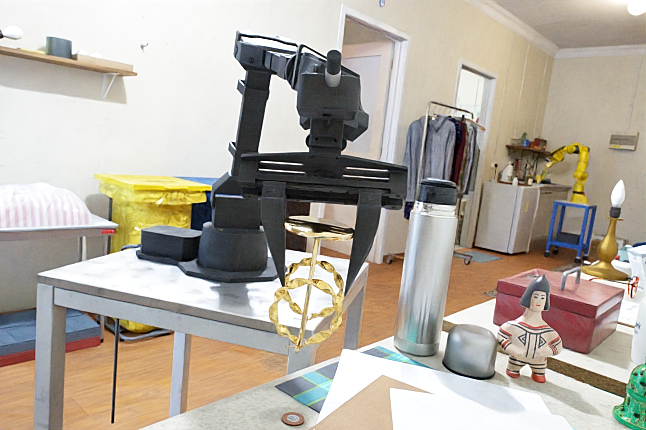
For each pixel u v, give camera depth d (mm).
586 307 801
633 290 1327
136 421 1767
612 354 822
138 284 798
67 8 2390
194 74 2953
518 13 5600
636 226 6512
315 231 369
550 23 5843
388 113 4604
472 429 529
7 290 2417
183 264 915
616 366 771
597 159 6799
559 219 6341
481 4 5255
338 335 2798
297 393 575
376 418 531
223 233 895
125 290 762
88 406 1828
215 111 3107
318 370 640
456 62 5154
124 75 2558
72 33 2425
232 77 3154
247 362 2333
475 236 6257
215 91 3081
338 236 369
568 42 6593
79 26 2443
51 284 791
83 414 1775
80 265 868
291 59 569
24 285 2470
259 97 836
